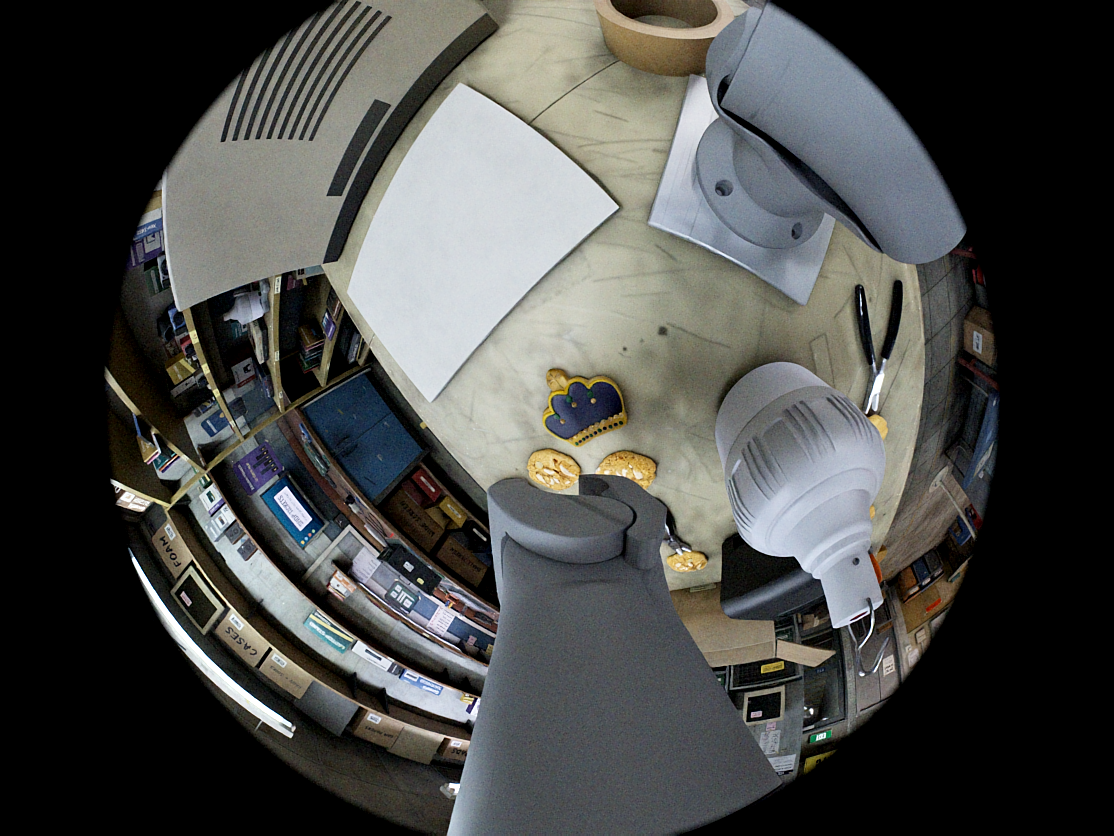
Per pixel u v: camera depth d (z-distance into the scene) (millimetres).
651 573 69
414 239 202
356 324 303
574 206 154
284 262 172
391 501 1874
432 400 299
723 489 239
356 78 57
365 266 235
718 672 1104
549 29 69
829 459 75
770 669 812
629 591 57
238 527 731
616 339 206
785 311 143
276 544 1022
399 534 1421
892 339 91
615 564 74
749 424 133
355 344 1387
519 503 107
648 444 244
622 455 252
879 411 126
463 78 111
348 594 1200
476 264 199
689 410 213
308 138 78
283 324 972
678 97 90
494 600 2280
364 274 241
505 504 106
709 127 87
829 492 74
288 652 543
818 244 100
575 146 137
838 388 145
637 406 229
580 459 281
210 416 680
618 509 97
